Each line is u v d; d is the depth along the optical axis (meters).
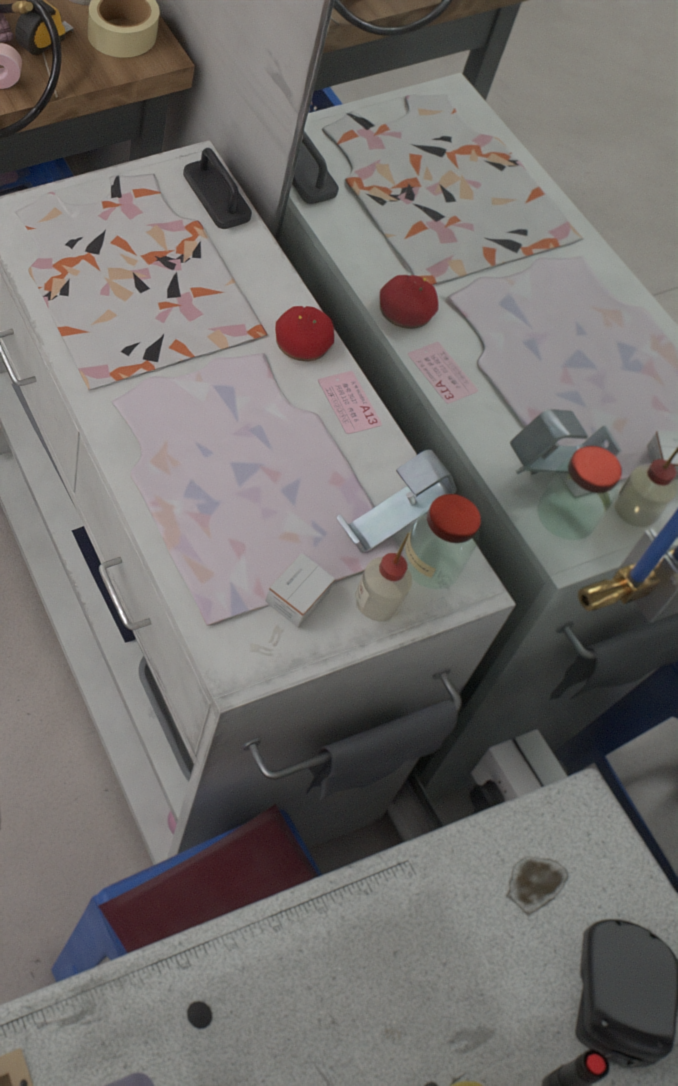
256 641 1.573
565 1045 1.295
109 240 1.953
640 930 1.323
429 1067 1.284
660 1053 1.243
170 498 1.688
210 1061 1.288
